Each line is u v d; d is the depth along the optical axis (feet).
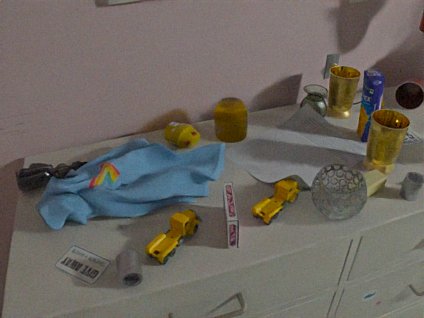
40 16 2.336
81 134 2.917
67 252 2.032
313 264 2.232
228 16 2.718
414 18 3.195
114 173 2.345
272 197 2.238
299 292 2.383
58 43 2.472
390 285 2.783
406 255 2.571
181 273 1.902
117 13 2.478
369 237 2.255
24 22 2.325
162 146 2.485
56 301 1.784
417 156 2.590
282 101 3.304
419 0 3.098
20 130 2.742
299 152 2.689
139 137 2.940
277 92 3.234
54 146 2.905
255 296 2.246
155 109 2.986
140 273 1.809
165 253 1.917
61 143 2.908
